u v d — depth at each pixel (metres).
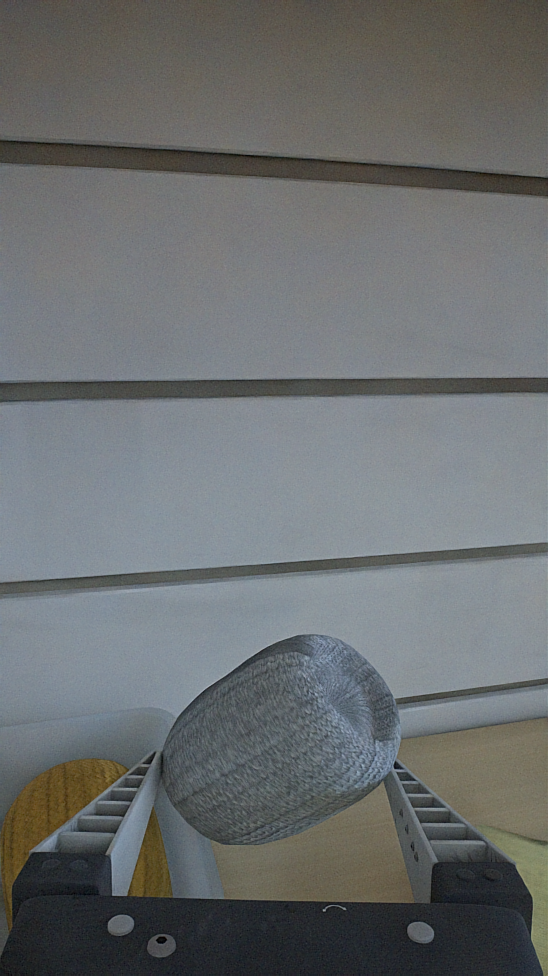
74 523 0.330
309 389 0.347
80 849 0.185
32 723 0.331
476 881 0.165
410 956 0.136
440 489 0.372
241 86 0.281
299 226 0.307
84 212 0.284
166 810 0.333
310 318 0.322
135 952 0.136
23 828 0.278
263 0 0.272
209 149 0.288
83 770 0.302
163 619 0.359
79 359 0.304
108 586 0.358
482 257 0.332
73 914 0.147
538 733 0.426
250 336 0.319
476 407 0.360
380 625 0.394
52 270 0.289
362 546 0.373
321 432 0.344
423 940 0.140
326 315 0.324
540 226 0.333
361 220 0.312
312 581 0.373
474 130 0.310
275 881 0.320
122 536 0.338
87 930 0.142
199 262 0.302
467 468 0.371
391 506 0.368
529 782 0.386
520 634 0.422
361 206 0.310
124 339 0.306
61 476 0.320
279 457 0.343
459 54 0.297
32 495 0.320
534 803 0.371
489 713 0.439
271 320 0.318
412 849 0.195
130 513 0.335
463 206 0.321
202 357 0.317
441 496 0.373
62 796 0.286
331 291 0.320
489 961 0.135
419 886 0.187
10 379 0.300
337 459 0.351
